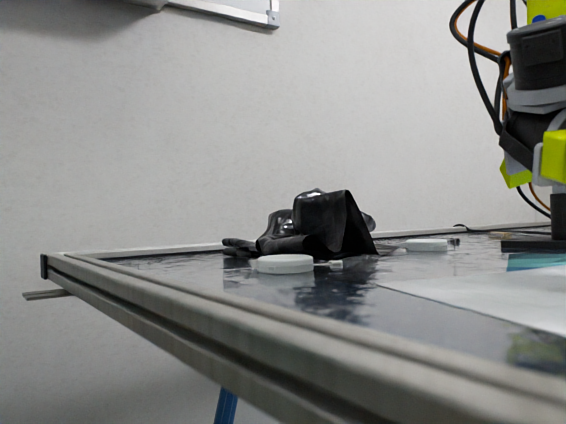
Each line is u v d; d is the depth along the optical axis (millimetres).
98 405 760
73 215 747
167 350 244
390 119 1145
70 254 560
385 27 1144
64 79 746
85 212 757
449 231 990
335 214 522
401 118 1167
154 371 812
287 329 166
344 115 1065
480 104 1348
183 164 851
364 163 1094
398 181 1155
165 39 839
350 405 143
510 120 418
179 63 852
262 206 940
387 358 130
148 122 818
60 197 738
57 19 742
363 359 130
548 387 106
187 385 844
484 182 1348
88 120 764
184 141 853
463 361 126
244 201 917
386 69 1142
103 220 772
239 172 913
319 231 535
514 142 407
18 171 707
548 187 1458
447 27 1275
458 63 1297
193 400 849
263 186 942
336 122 1051
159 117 829
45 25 733
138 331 283
